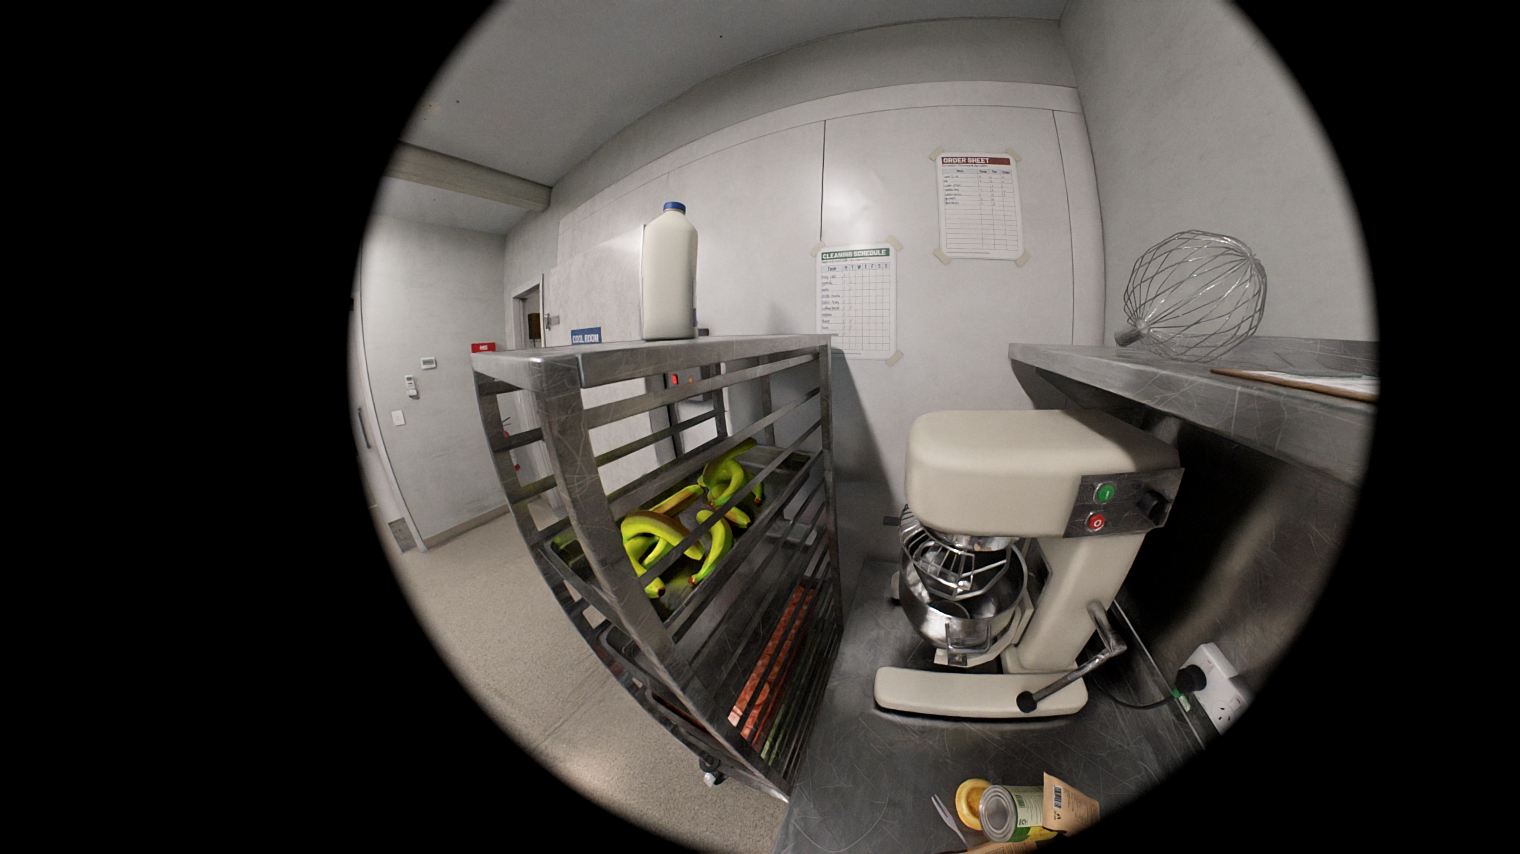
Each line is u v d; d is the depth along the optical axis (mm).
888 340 662
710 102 688
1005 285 587
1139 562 325
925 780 180
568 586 934
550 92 458
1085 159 488
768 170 675
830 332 692
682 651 320
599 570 118
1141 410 402
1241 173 155
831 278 674
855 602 578
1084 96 438
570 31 303
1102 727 187
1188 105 195
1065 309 559
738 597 307
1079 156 490
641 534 367
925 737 250
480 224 980
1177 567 241
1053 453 275
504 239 1262
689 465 244
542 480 254
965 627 299
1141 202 364
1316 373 64
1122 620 303
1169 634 203
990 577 467
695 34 476
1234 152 155
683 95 710
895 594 569
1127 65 275
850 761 215
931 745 235
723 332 768
